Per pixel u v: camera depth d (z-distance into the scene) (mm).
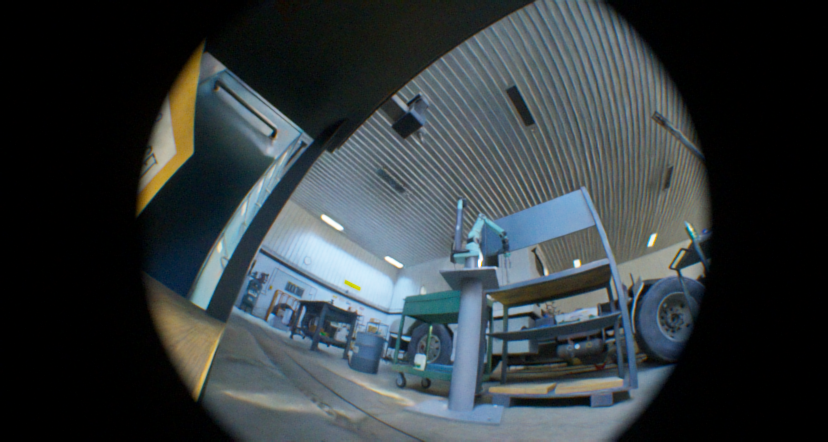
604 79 3084
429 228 9141
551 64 3315
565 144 4874
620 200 5818
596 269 1027
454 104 4686
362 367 1936
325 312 3017
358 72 447
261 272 6895
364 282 10862
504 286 1416
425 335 3656
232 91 475
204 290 485
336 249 10187
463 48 3523
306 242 8993
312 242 9227
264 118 581
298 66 423
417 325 4622
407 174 6872
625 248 8005
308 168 520
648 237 6910
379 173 6718
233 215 495
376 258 12039
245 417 239
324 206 8966
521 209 7321
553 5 2238
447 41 365
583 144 4672
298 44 369
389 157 6392
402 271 12671
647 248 7584
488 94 4329
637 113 3332
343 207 8804
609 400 553
